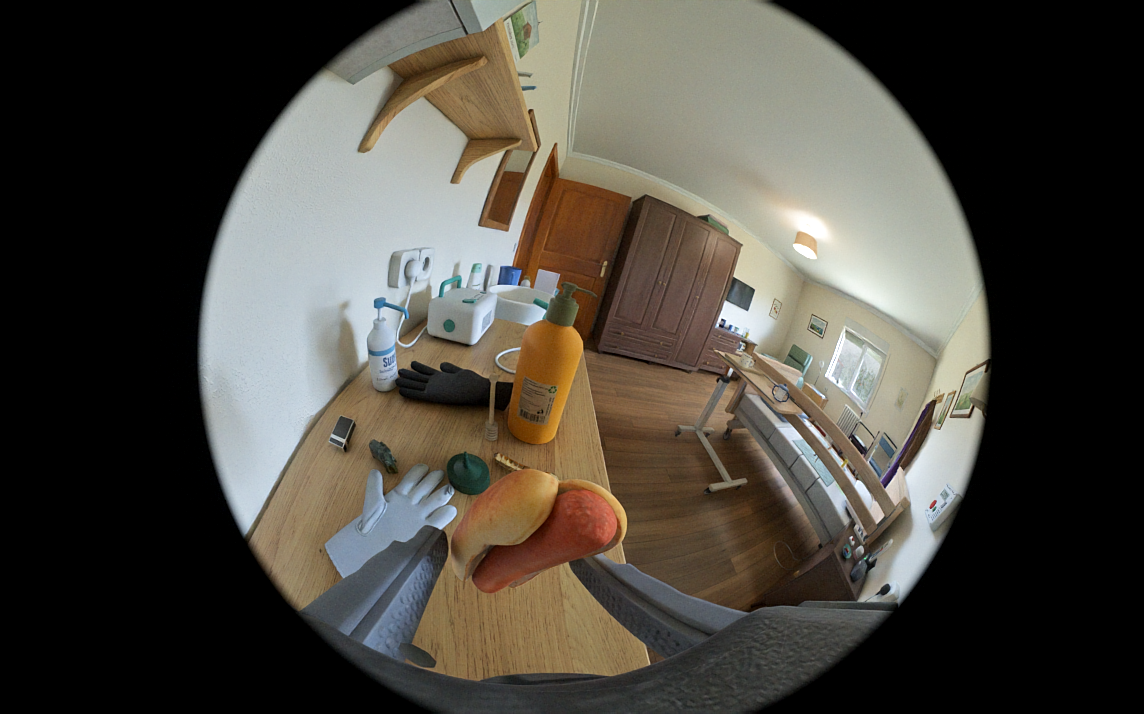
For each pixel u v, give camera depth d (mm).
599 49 314
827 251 1679
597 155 2359
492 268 1308
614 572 55
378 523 109
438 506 185
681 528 1050
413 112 114
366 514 104
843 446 692
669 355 3169
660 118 1114
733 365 1444
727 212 2816
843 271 1712
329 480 96
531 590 136
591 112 1248
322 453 115
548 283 1409
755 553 792
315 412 147
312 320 137
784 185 1176
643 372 2959
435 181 375
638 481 1373
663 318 2946
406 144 177
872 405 1460
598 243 2821
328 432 151
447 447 277
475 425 339
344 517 77
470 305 512
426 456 245
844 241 1117
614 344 3020
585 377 591
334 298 190
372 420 237
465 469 236
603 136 1751
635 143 1761
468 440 306
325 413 169
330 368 203
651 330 2994
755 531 981
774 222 2142
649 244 2552
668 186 2708
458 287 611
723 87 400
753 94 317
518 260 2830
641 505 1192
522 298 1149
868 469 392
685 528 1051
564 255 2842
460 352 515
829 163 404
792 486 1038
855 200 459
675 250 2602
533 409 319
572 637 82
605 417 1929
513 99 210
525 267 2881
